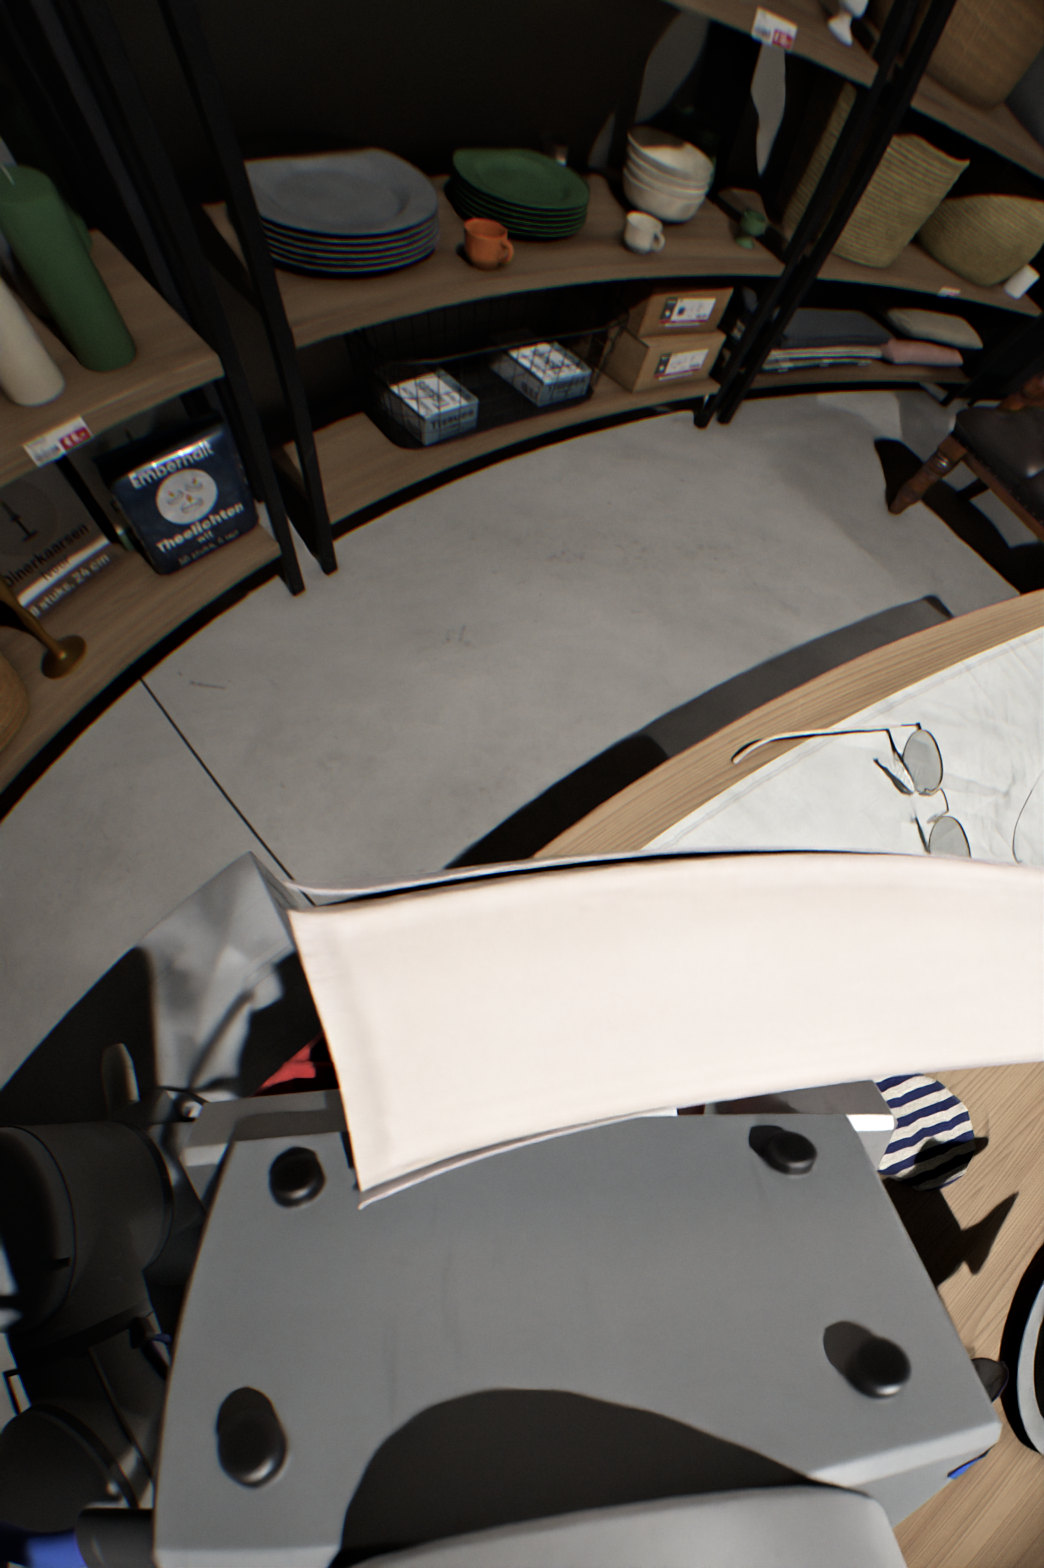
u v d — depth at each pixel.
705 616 0.948
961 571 1.190
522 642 0.800
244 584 0.452
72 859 0.446
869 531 1.051
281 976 0.303
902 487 0.966
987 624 0.438
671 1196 0.066
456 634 0.732
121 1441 0.153
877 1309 0.065
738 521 0.907
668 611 0.910
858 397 0.899
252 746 0.601
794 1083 0.066
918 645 0.411
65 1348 0.139
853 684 0.394
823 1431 0.054
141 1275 0.195
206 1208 0.059
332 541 0.474
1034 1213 0.556
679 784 0.353
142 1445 0.166
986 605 1.245
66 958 0.490
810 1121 0.081
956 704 0.437
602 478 0.733
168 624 0.342
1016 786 0.478
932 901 0.063
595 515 0.764
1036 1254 0.565
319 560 0.518
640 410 0.687
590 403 0.539
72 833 0.430
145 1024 0.252
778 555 0.974
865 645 1.122
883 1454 0.054
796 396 0.829
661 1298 0.057
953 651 0.427
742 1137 0.075
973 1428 0.059
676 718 0.980
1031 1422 0.568
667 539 0.855
